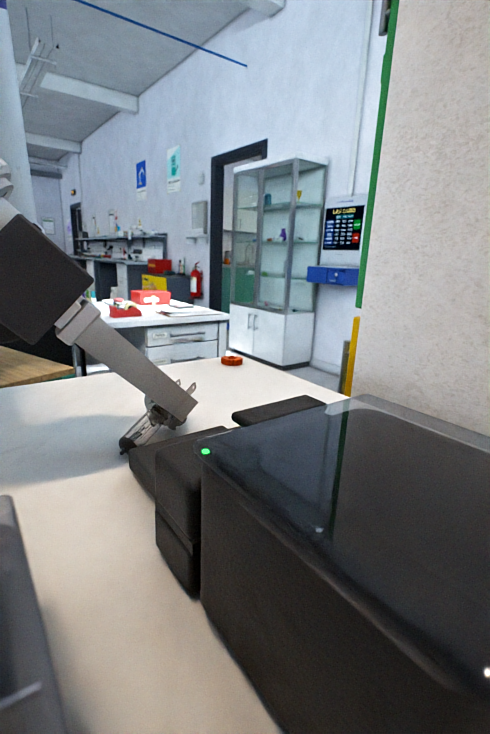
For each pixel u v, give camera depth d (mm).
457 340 434
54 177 10783
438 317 448
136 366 275
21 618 83
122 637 157
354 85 3082
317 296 3706
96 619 164
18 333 223
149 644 155
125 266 5917
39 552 199
